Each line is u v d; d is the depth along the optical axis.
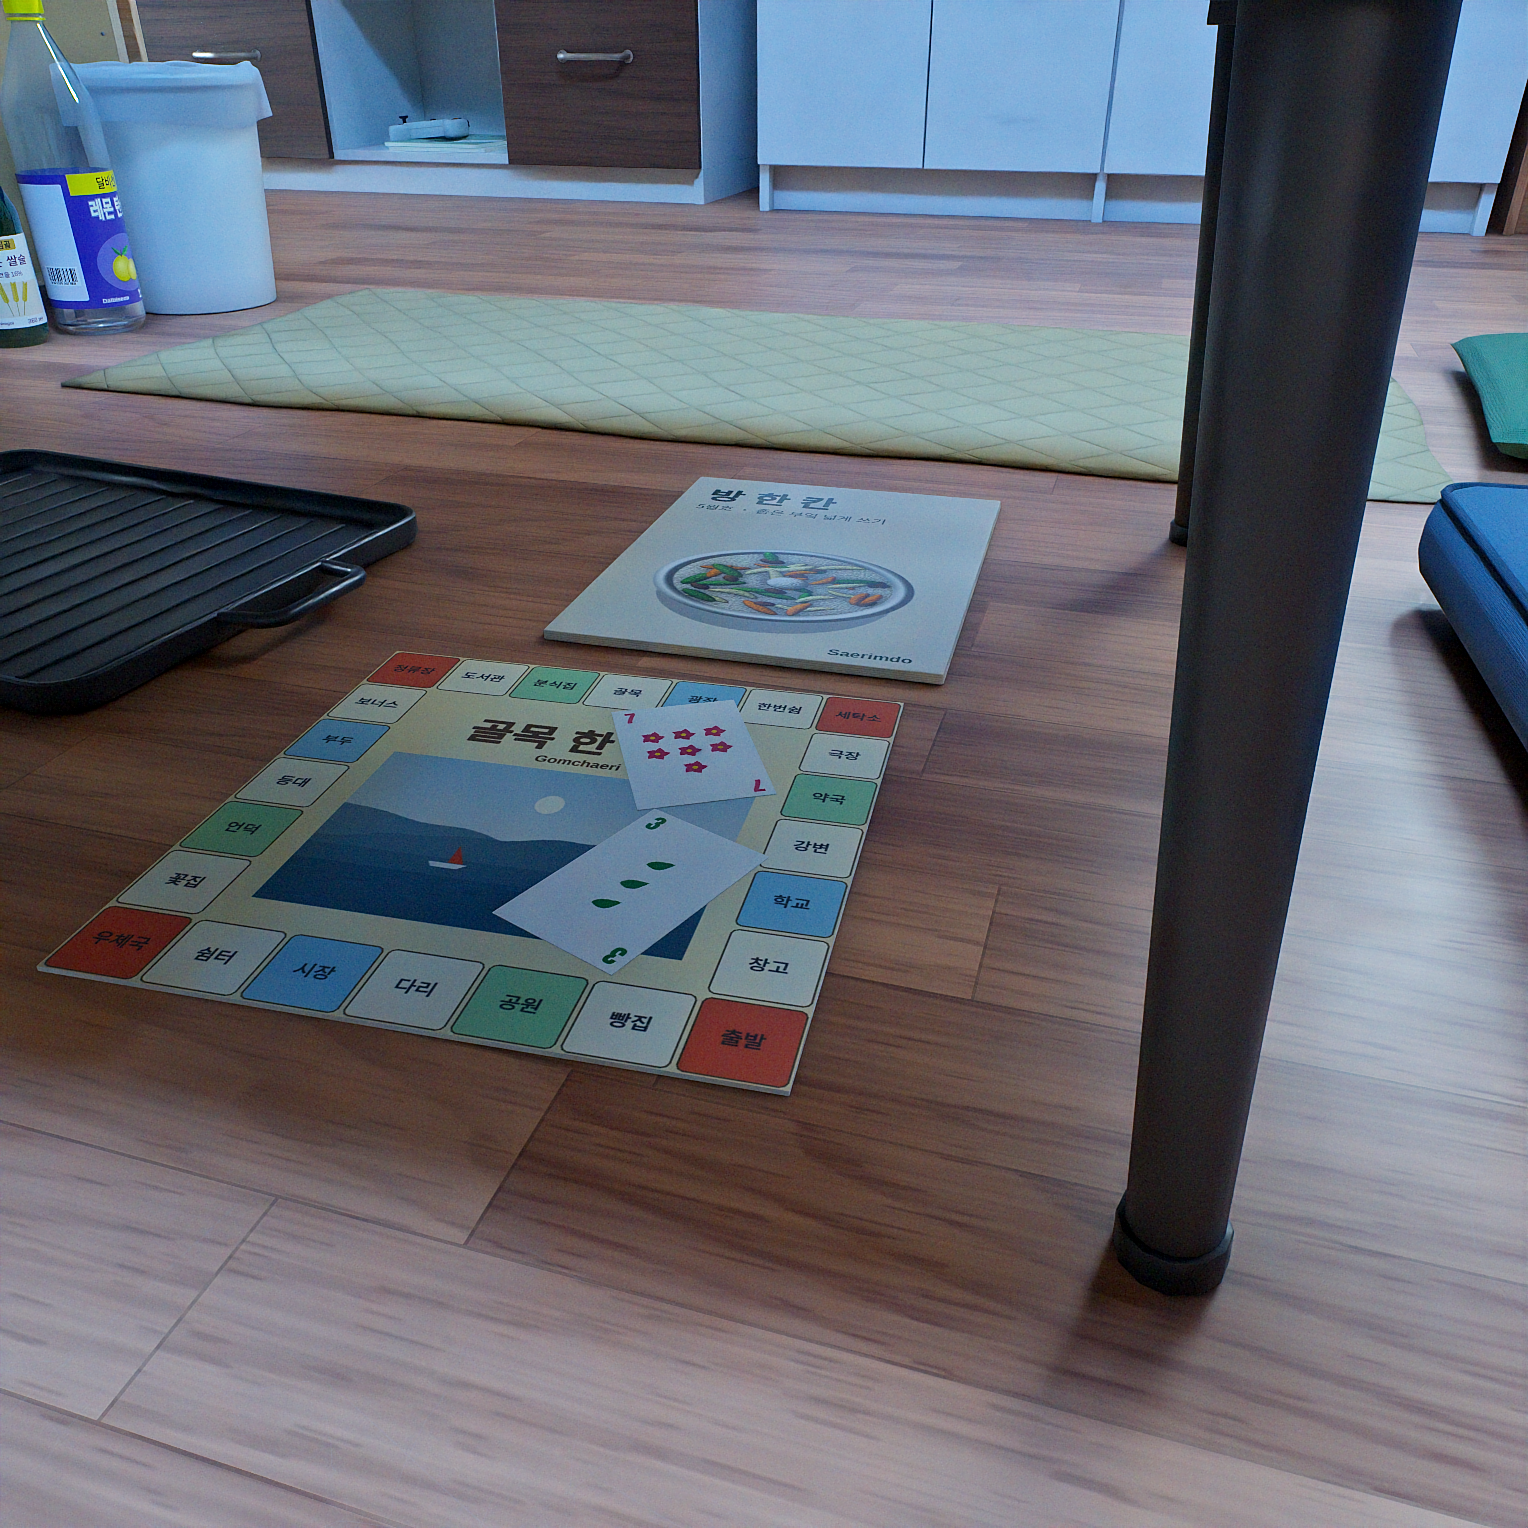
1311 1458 0.281
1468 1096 0.376
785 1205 0.342
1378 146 0.189
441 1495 0.274
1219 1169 0.298
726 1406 0.291
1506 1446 0.283
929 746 0.562
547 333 1.333
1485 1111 0.371
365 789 0.527
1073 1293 0.317
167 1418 0.289
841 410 1.056
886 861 0.484
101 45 1.461
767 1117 0.369
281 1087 0.380
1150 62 2.002
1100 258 1.802
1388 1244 0.330
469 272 1.700
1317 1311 0.313
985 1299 0.316
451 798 0.521
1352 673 0.627
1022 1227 0.335
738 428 1.008
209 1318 0.312
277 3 2.424
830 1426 0.287
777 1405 0.292
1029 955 0.434
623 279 1.649
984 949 0.437
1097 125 2.065
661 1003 0.410
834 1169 0.352
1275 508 0.218
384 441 0.988
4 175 1.366
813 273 1.690
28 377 1.176
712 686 0.610
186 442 0.986
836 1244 0.330
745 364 1.205
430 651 0.650
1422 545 0.681
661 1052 0.390
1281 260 0.200
